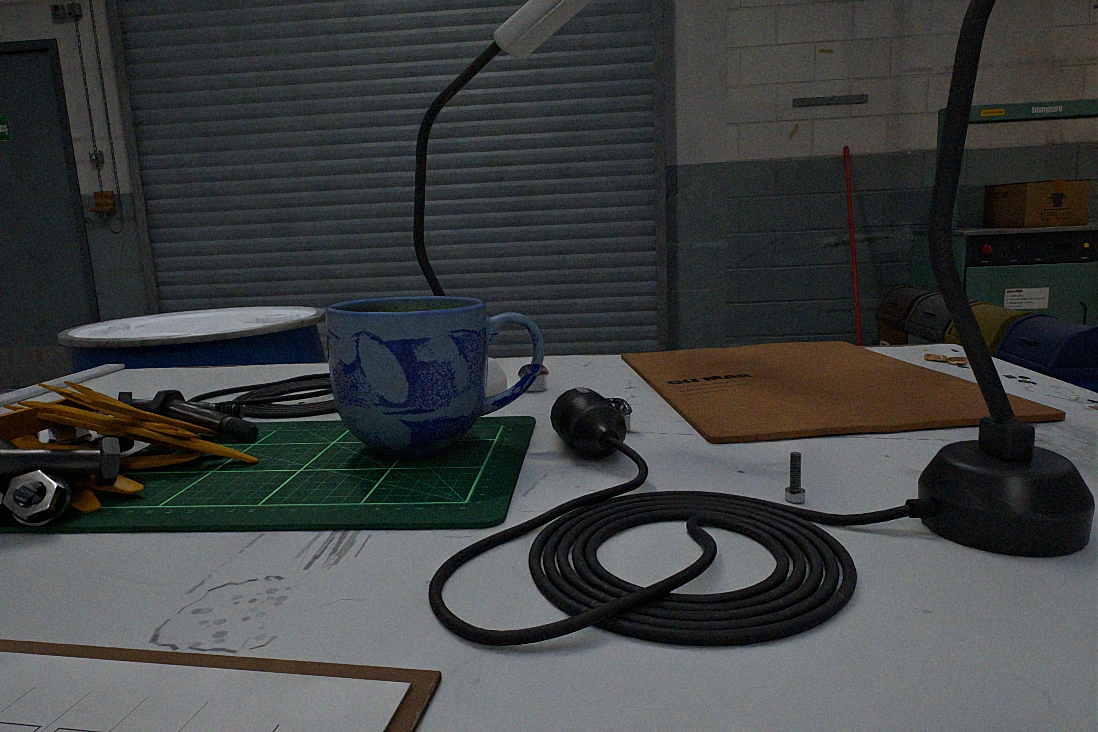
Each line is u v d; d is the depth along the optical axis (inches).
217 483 14.99
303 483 14.75
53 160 174.27
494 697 7.97
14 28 168.64
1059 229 134.60
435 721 7.63
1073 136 155.33
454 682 8.27
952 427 16.90
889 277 163.60
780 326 167.49
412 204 166.69
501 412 20.15
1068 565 10.27
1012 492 10.57
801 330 167.28
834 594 9.53
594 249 164.89
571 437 15.60
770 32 156.24
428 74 161.93
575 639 9.01
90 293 178.61
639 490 13.87
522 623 9.43
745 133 160.42
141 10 164.49
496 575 10.76
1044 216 137.89
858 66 156.13
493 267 167.41
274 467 15.86
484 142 163.17
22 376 185.13
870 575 10.25
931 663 8.21
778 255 164.64
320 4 161.04
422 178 20.77
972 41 10.13
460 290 169.14
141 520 13.18
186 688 8.09
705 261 166.03
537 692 8.02
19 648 9.15
